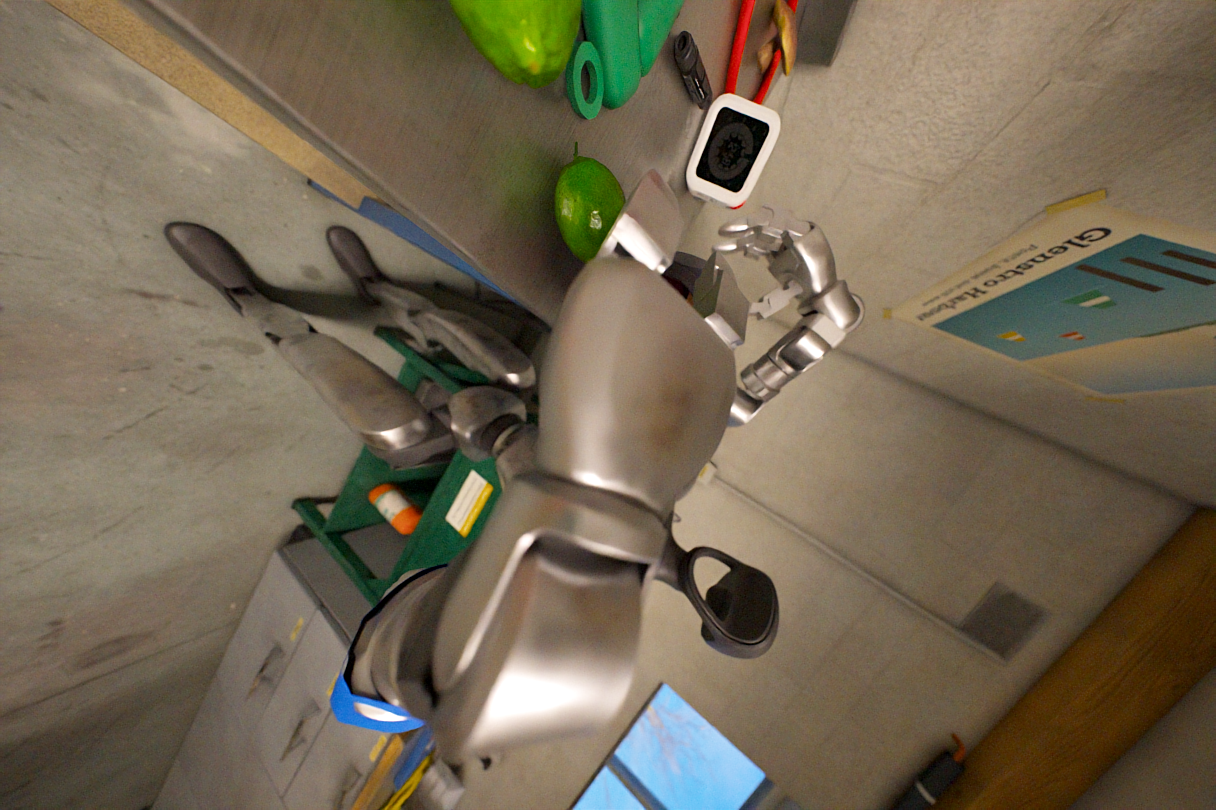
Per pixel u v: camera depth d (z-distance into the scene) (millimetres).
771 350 368
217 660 984
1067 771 708
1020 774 732
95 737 807
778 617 315
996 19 276
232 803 855
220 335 600
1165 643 672
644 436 79
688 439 90
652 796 1236
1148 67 257
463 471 692
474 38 95
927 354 748
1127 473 745
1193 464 610
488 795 1274
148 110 426
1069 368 564
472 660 57
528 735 55
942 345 692
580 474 71
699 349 95
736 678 1002
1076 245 392
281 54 82
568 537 62
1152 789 633
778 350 356
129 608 717
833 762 907
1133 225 347
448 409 442
